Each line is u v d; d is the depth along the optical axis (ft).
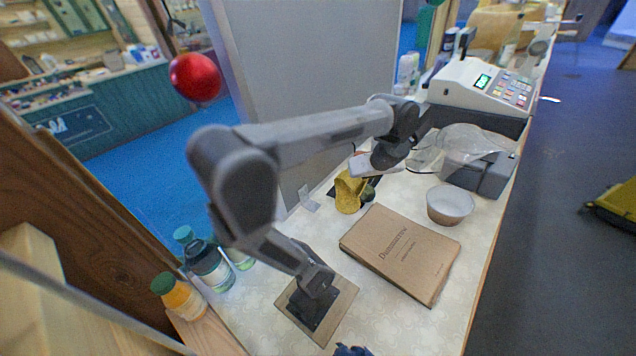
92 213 1.215
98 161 10.421
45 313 0.709
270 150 0.725
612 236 5.109
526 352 3.809
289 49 1.602
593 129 8.041
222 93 14.469
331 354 1.446
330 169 2.647
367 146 3.130
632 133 7.643
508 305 4.343
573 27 14.257
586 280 4.510
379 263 1.774
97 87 10.035
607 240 5.054
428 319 1.528
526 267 4.823
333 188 2.569
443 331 1.469
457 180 2.317
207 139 0.695
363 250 1.874
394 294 1.669
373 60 2.524
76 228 1.185
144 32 11.722
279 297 1.699
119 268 1.418
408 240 1.895
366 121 0.980
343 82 2.237
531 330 4.020
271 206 0.740
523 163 7.169
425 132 1.405
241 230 0.704
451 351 1.389
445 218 1.946
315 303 1.502
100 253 1.310
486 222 2.030
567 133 8.040
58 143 1.071
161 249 1.652
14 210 0.998
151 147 10.854
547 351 3.788
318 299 1.482
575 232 5.278
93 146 10.623
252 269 1.949
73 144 10.060
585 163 6.866
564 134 8.017
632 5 12.992
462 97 2.847
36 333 0.654
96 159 10.586
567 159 7.079
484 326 4.141
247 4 1.274
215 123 12.062
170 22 1.080
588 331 3.921
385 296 1.666
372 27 2.285
